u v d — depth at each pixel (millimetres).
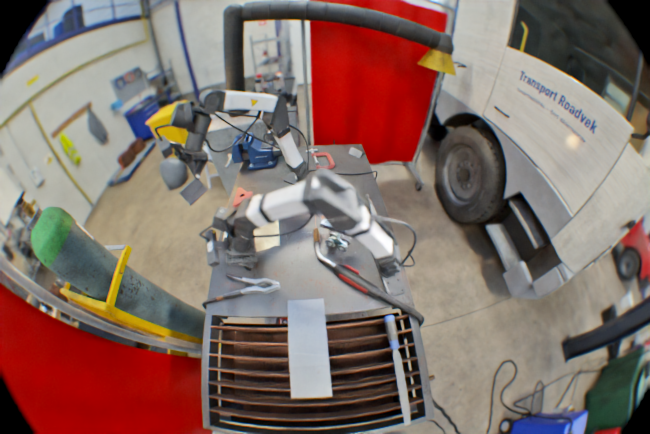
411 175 2346
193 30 2886
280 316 609
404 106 1598
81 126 1532
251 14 731
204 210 2011
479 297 1409
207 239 544
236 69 1045
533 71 553
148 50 2639
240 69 1067
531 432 346
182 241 1763
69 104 1053
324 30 1022
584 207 463
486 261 1616
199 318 1129
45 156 839
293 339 561
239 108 509
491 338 1174
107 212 2050
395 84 1390
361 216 441
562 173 591
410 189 2191
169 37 2767
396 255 564
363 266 718
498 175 1191
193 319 1054
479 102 1153
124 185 2432
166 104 4191
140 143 2822
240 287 664
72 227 322
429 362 1143
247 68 4236
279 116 605
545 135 654
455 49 1167
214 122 1305
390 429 379
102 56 1310
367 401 575
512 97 815
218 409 408
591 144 345
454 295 1444
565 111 451
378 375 638
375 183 984
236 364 651
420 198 2108
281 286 672
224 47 897
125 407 270
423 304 1420
